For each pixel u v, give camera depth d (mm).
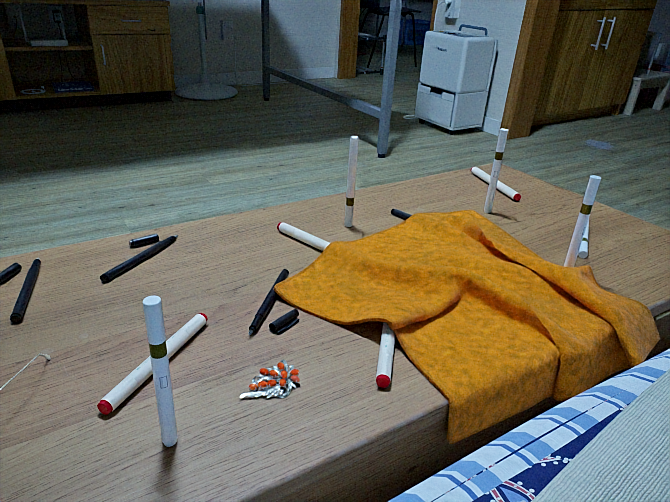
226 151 2536
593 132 3173
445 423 522
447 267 645
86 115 2941
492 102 3005
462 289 644
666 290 701
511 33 2806
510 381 536
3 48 2740
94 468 418
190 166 2332
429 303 621
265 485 412
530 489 316
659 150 2904
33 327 567
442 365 539
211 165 2357
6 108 2896
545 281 676
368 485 495
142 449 436
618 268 747
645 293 692
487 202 885
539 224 864
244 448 441
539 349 570
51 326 570
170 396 416
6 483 404
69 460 424
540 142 2937
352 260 698
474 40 2742
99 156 2380
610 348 625
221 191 2104
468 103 2905
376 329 593
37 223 1781
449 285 633
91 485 405
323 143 2727
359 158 2547
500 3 2825
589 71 3203
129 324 579
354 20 4076
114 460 425
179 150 2512
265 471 423
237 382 509
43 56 3192
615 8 3082
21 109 2934
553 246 797
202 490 405
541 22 2705
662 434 343
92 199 1972
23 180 2094
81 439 442
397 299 611
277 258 723
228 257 718
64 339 552
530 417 623
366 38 4259
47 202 1929
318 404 489
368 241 771
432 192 964
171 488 406
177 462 426
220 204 1993
